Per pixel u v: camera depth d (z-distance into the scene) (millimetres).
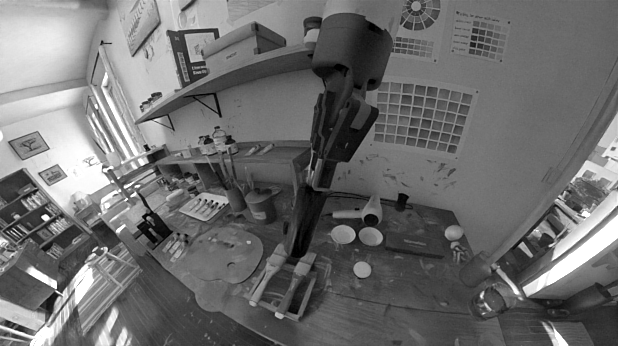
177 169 1102
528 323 692
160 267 1282
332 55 90
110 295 870
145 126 937
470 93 357
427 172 611
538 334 593
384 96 476
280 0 310
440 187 630
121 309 810
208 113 713
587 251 422
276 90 564
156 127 905
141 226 450
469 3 186
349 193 770
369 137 602
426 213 642
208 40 363
